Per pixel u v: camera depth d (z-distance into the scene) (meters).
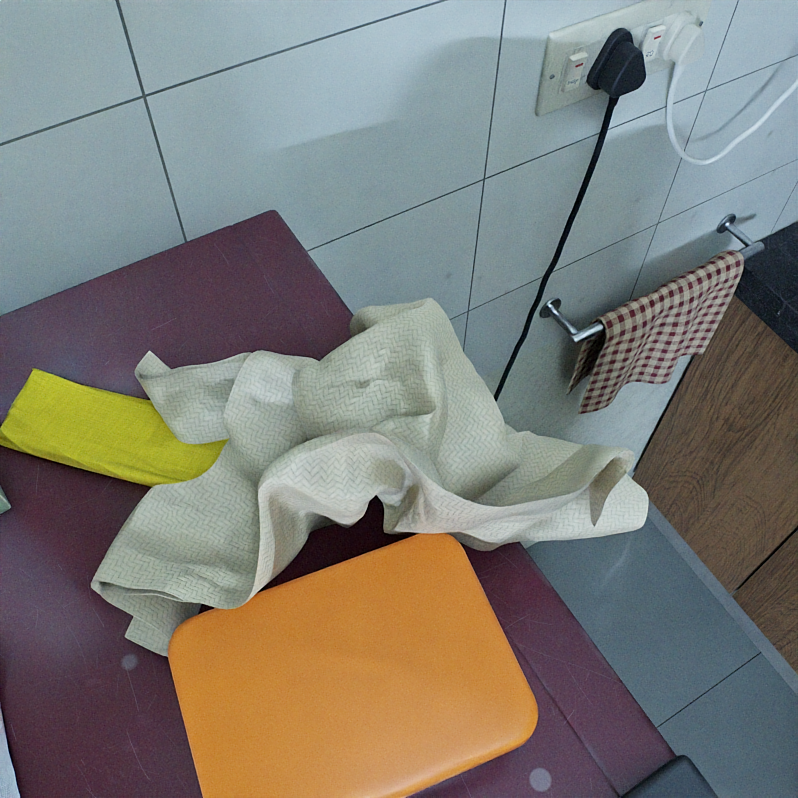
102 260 0.612
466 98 0.691
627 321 1.032
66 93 0.500
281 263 0.582
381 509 0.472
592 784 0.390
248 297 0.563
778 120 1.009
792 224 1.274
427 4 0.596
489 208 0.825
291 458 0.347
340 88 0.612
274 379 0.456
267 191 0.650
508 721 0.349
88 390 0.501
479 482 0.443
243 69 0.555
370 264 0.790
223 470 0.424
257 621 0.373
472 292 0.926
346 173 0.682
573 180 0.867
